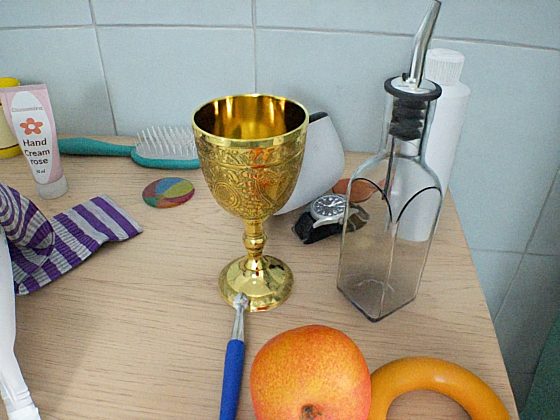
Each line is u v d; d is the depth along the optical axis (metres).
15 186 0.484
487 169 0.557
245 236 0.332
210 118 0.301
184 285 0.361
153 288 0.358
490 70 0.484
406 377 0.270
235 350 0.293
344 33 0.485
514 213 0.590
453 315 0.336
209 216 0.441
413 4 0.456
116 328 0.322
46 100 0.414
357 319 0.334
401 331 0.324
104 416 0.263
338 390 0.210
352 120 0.544
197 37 0.507
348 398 0.212
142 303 0.344
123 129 0.592
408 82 0.248
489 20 0.453
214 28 0.499
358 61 0.500
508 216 0.594
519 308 0.692
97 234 0.399
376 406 0.252
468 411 0.260
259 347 0.312
